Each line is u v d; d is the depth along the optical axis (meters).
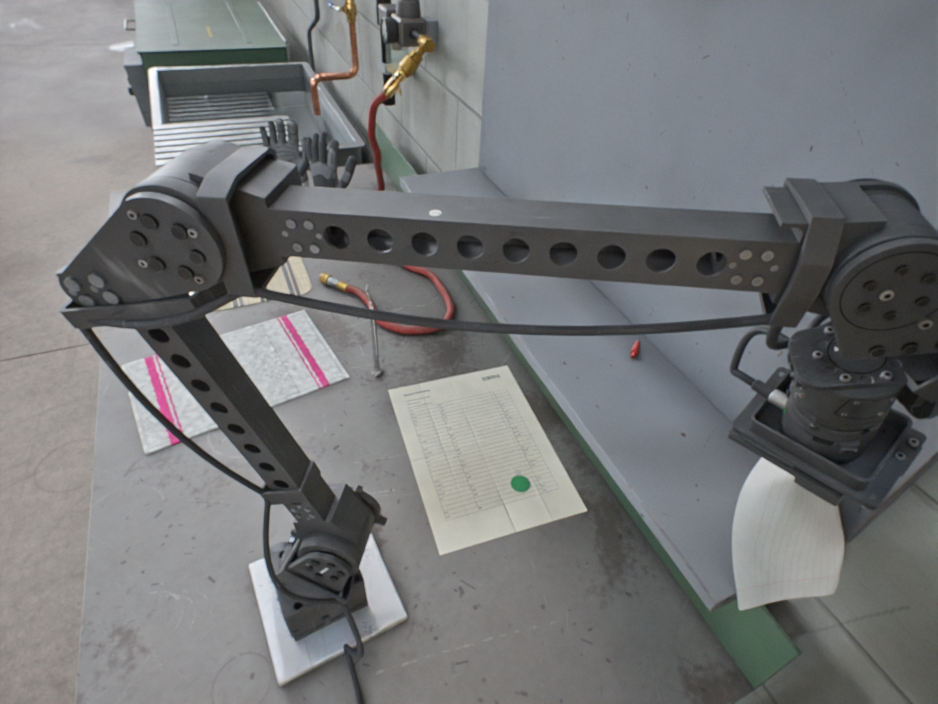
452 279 1.272
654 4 0.605
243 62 2.378
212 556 0.751
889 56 0.414
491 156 1.058
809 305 0.297
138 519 0.785
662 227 0.297
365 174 1.644
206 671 0.650
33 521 1.700
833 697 0.635
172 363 0.426
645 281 0.312
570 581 0.757
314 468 0.546
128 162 3.505
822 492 0.411
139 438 0.887
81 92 4.315
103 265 0.335
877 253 0.264
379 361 1.054
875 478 0.386
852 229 0.274
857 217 0.275
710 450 0.613
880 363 0.327
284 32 3.143
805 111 0.480
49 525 1.694
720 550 0.524
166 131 1.706
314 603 0.586
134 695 0.629
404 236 0.316
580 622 0.717
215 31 2.497
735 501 0.565
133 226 0.312
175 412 0.925
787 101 0.493
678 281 0.309
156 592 0.713
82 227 2.920
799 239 0.283
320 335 1.092
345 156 1.759
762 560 0.502
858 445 0.366
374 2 1.543
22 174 3.295
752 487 0.489
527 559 0.776
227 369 0.448
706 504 0.560
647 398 0.666
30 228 2.880
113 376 0.983
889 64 0.415
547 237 0.303
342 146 1.734
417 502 0.832
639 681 0.671
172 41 2.329
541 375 0.698
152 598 0.707
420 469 0.876
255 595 0.717
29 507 1.733
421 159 1.498
